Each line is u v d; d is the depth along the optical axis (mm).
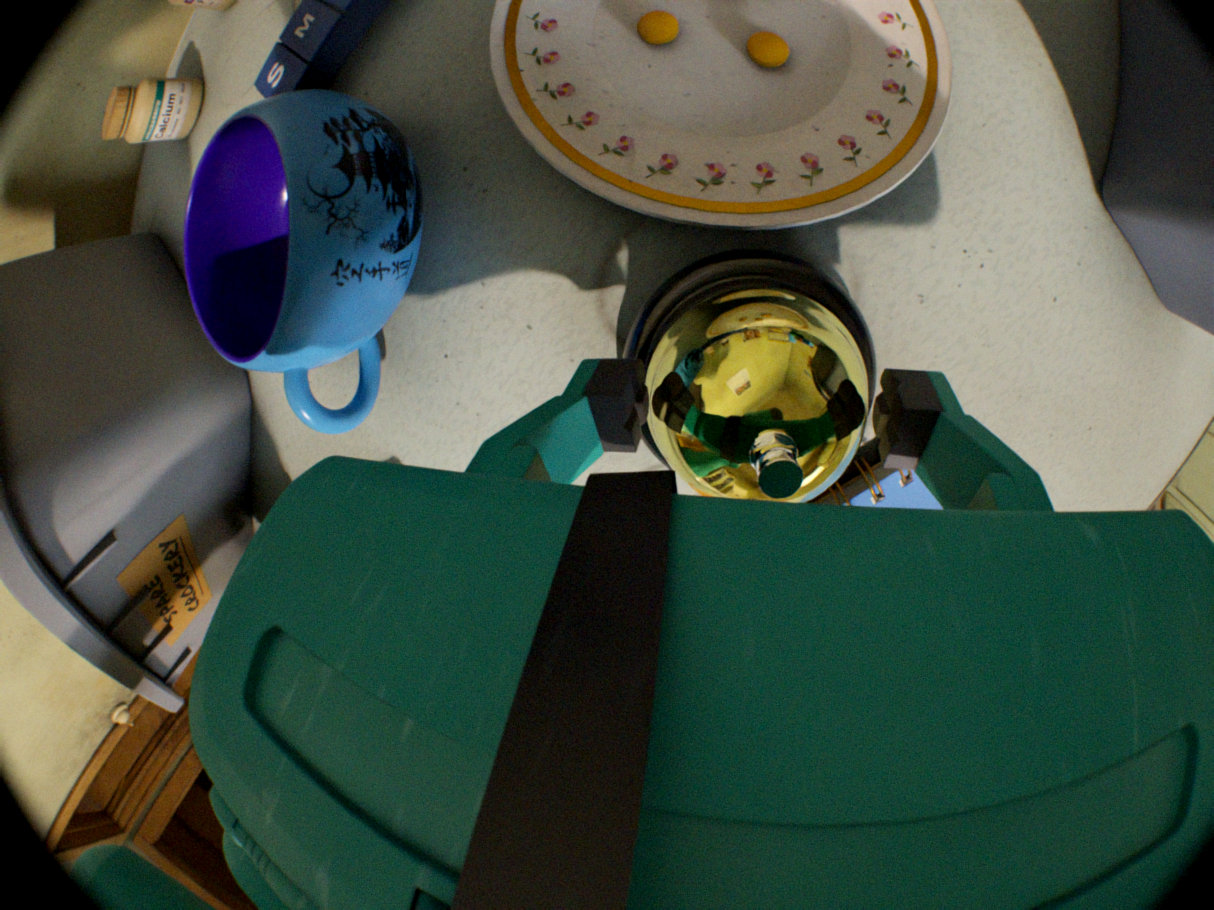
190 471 149
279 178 108
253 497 244
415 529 55
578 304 133
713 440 86
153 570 130
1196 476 353
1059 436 112
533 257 128
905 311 111
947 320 108
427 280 138
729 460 86
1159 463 93
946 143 81
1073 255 80
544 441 82
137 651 114
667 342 101
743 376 81
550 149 96
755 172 94
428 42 91
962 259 98
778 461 71
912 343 115
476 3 82
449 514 56
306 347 100
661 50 84
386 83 100
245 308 117
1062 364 99
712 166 96
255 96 99
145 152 109
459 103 104
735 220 97
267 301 128
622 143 96
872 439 134
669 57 85
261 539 58
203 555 192
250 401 188
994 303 100
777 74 82
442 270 135
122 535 96
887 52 65
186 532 162
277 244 126
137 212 139
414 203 105
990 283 98
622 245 121
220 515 201
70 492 56
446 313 143
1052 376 103
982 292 100
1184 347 64
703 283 107
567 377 146
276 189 111
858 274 110
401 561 51
